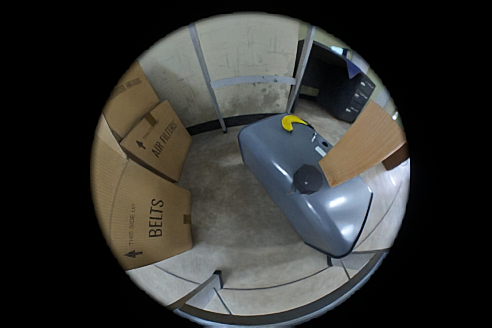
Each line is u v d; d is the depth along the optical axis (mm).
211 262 270
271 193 354
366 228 233
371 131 59
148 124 238
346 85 429
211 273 240
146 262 77
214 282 171
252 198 415
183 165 536
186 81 305
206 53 197
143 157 234
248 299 168
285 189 223
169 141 399
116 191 73
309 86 856
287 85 408
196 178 481
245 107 557
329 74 553
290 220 314
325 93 803
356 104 494
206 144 615
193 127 624
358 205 143
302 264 243
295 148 246
